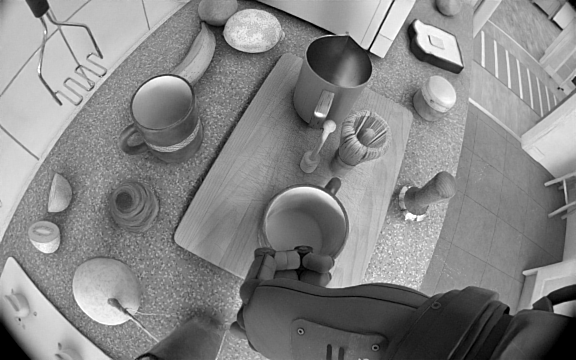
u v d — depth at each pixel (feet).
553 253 4.561
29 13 0.714
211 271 1.129
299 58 1.520
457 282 4.142
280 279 0.414
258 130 1.323
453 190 1.068
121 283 0.813
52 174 1.164
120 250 1.097
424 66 1.751
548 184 5.116
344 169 1.211
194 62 1.374
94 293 0.737
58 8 0.853
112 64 1.425
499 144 5.449
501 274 4.262
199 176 1.280
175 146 1.140
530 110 6.200
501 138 5.532
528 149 5.430
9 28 0.651
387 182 1.306
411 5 1.249
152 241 1.138
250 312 0.401
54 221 1.079
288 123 1.356
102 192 1.181
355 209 1.237
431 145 1.509
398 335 0.258
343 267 1.133
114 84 1.406
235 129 1.311
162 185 1.240
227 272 1.137
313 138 1.343
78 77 1.213
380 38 1.529
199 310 1.056
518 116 5.968
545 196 5.138
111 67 1.426
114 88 1.397
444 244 4.393
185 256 1.137
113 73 1.433
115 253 1.088
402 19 1.348
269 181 1.238
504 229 4.644
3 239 0.964
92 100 1.352
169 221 1.184
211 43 1.454
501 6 8.607
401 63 1.723
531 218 4.836
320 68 1.361
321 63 1.327
